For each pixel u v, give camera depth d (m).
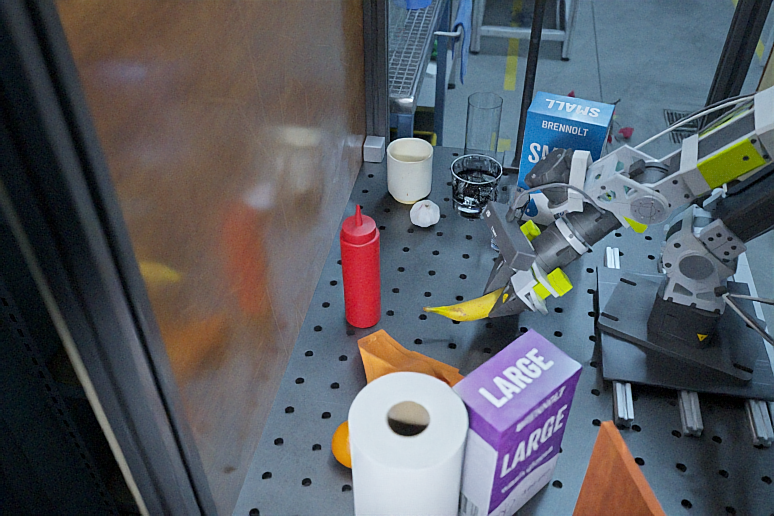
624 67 3.421
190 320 0.661
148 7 0.521
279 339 0.963
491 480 0.735
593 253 1.198
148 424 0.522
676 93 3.230
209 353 0.717
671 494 0.866
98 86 0.469
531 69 1.254
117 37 0.485
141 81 0.523
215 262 0.705
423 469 0.633
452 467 0.658
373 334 1.050
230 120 0.702
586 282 1.146
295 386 0.990
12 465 1.306
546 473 0.852
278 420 0.948
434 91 2.871
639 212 0.897
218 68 0.659
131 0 0.497
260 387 0.902
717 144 0.841
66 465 1.492
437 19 2.058
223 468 0.798
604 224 0.941
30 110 0.351
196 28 0.604
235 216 0.746
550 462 0.840
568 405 0.776
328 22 1.028
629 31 3.724
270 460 0.903
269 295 0.896
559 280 0.946
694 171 0.840
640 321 1.031
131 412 0.532
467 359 1.026
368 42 1.284
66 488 1.507
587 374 1.005
